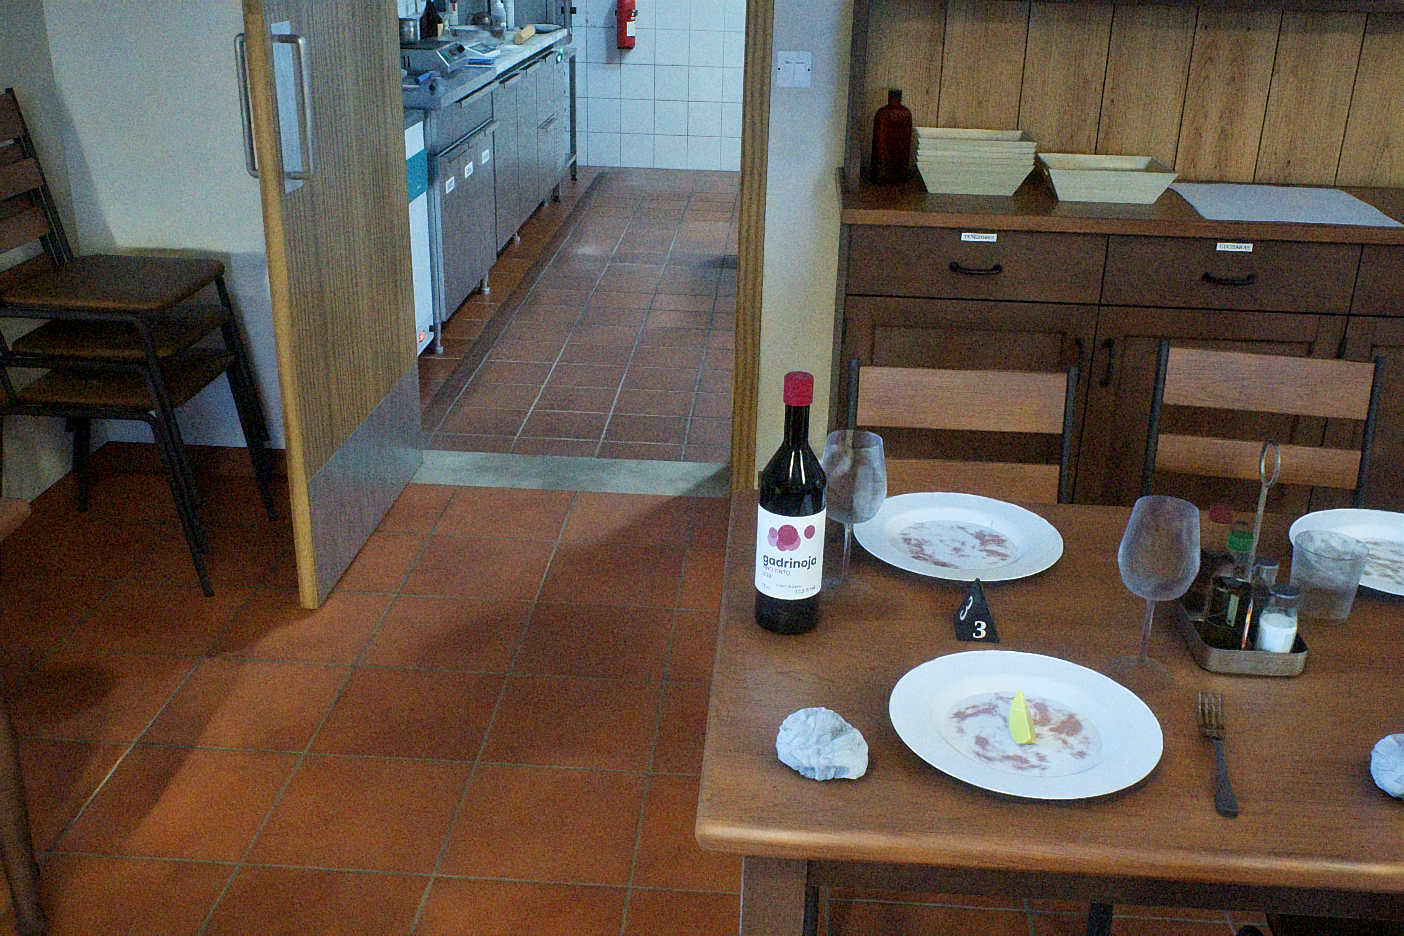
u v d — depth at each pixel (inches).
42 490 139.14
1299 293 118.75
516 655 118.28
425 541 138.61
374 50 131.49
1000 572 67.12
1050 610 65.23
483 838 95.23
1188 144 132.72
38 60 134.69
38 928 81.48
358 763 103.03
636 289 230.17
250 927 86.48
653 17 321.13
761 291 141.28
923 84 132.04
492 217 220.13
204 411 150.47
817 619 63.05
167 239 143.35
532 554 136.51
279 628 121.53
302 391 117.18
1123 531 73.78
